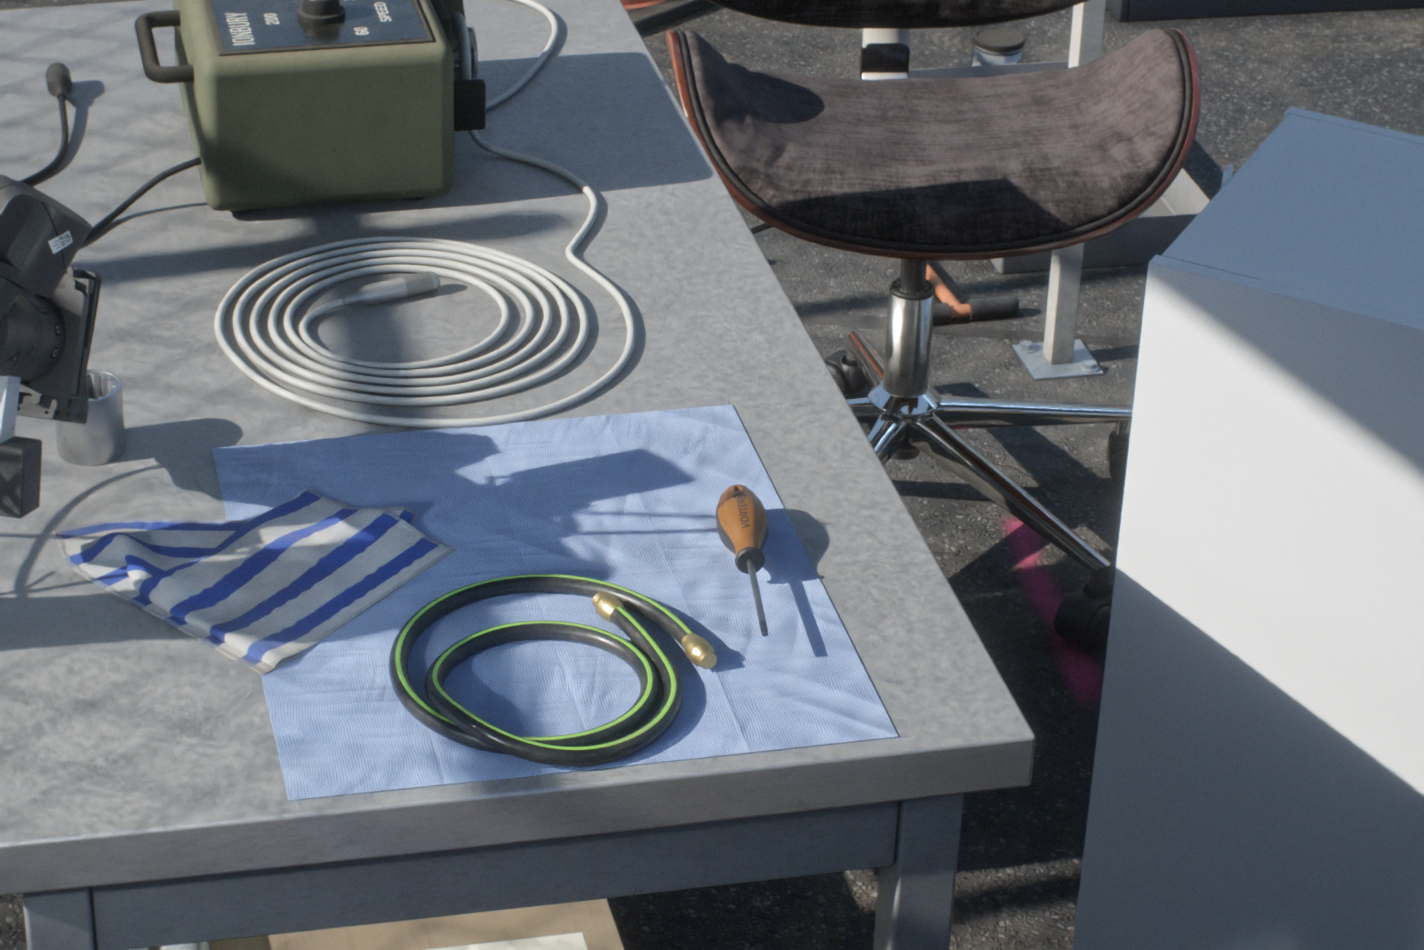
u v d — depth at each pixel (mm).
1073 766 3382
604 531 2258
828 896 3179
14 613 2143
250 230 2645
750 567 2182
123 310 2518
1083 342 4195
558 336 2491
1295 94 4920
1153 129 3434
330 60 2608
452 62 2635
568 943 2825
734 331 2522
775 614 2174
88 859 1945
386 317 2522
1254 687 2462
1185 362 2371
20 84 2885
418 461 2331
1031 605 3648
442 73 2632
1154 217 4363
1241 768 2498
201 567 2177
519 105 2876
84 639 2120
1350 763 2452
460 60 2748
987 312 4228
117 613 2148
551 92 2903
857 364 4010
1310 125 2572
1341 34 5137
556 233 2658
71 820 1950
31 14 3026
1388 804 2452
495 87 2908
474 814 1993
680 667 2116
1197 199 4452
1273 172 2492
